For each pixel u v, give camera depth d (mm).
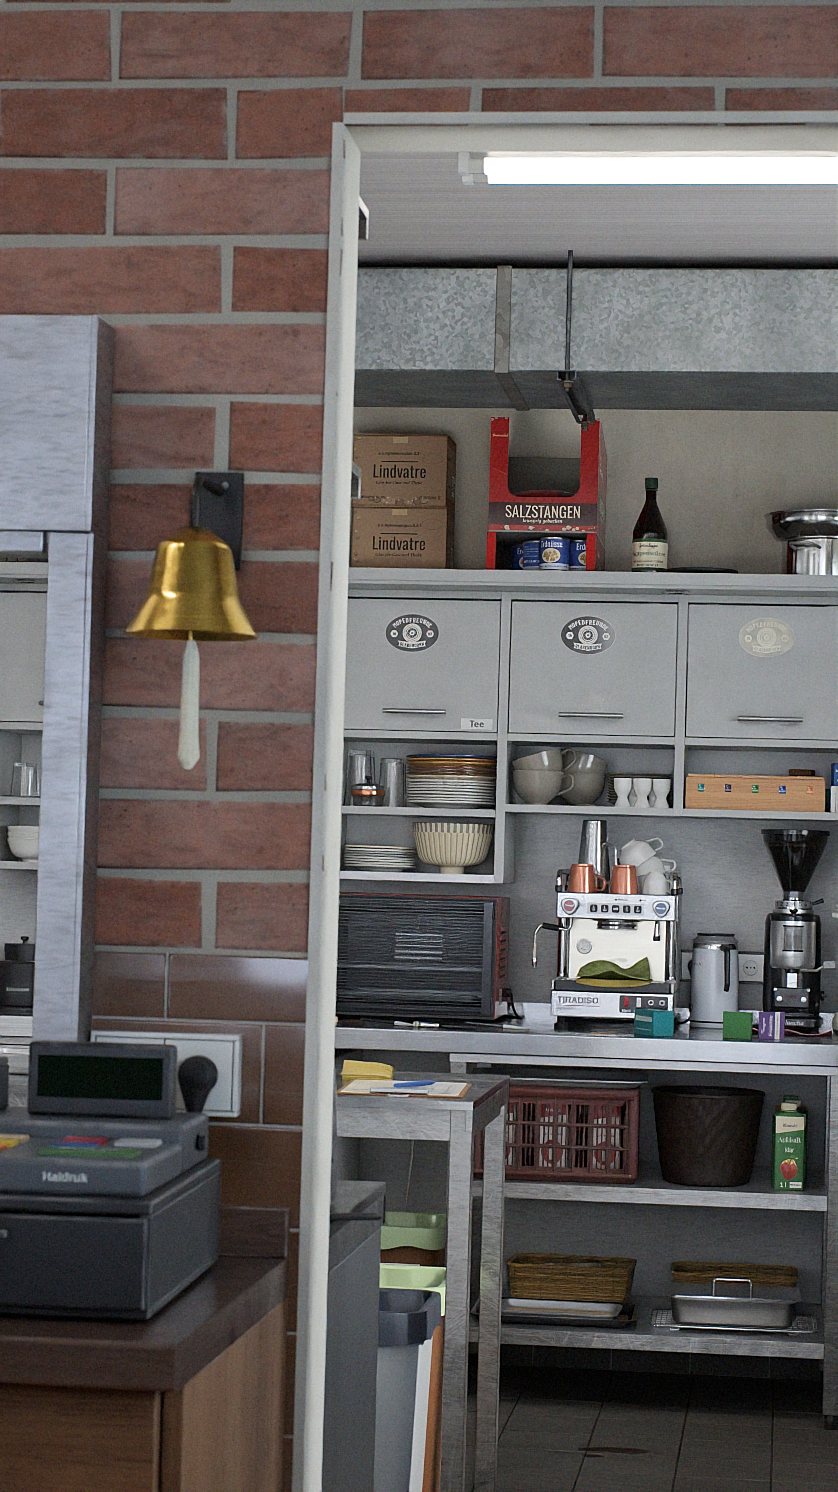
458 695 7407
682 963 7587
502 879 7373
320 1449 3046
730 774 7605
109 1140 2711
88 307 3018
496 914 7274
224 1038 2945
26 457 2940
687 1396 7247
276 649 2978
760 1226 7556
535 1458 6437
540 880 7662
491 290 6163
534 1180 7030
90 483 2931
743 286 6099
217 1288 2721
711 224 5833
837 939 7562
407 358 6179
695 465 7657
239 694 2981
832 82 2935
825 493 7613
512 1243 7632
